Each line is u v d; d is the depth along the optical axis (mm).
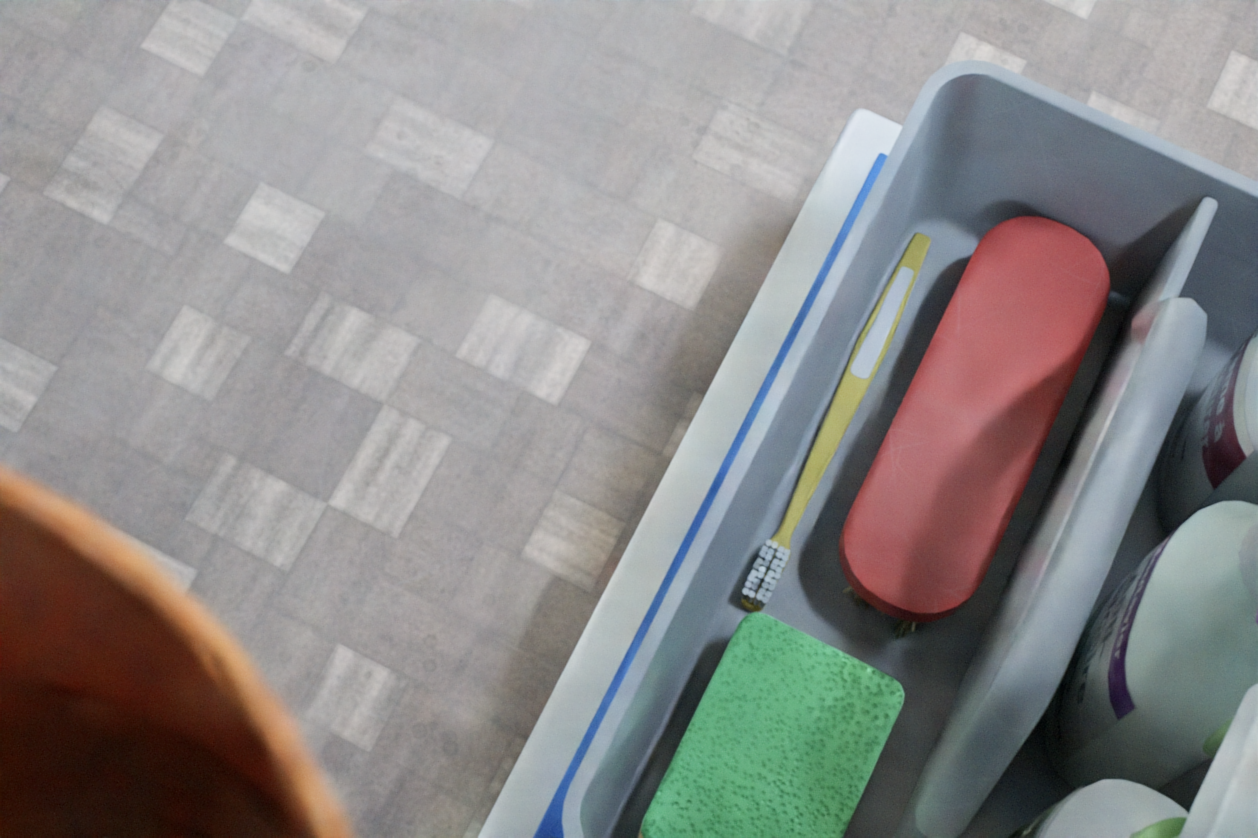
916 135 744
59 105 984
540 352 946
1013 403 773
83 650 182
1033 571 709
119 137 979
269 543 911
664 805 725
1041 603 603
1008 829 761
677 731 771
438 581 907
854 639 785
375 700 888
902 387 821
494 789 876
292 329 947
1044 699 598
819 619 787
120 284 952
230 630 897
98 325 945
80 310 947
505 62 998
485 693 891
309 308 951
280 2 1006
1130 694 658
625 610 794
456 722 886
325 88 991
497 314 952
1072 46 1010
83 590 152
